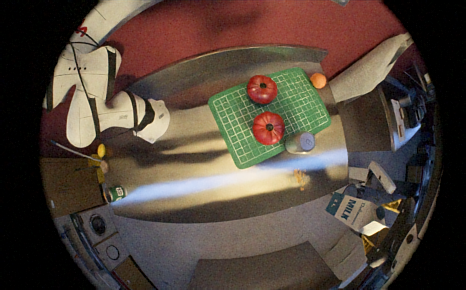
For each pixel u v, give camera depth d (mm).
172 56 337
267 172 444
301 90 455
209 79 462
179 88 461
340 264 860
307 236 1305
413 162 1045
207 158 447
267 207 438
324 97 458
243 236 1313
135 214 434
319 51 373
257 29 296
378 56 221
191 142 450
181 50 325
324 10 163
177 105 457
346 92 569
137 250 1275
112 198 335
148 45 237
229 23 258
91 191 994
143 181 442
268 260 1144
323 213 1320
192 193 441
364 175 870
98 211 1014
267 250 1299
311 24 247
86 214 681
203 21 229
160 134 442
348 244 1058
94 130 147
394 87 474
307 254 1037
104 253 616
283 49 382
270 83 386
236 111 451
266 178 443
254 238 1311
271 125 390
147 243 1292
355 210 186
